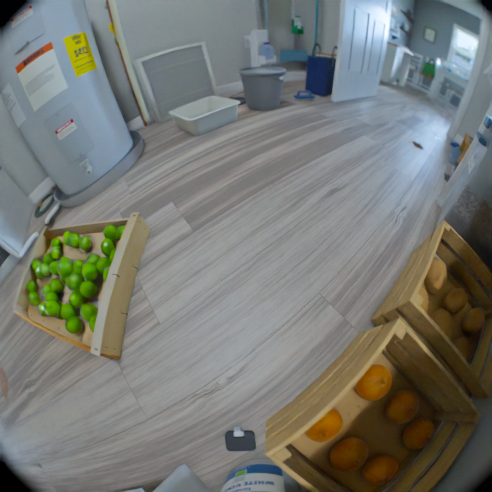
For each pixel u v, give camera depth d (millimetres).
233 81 1291
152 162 798
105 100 556
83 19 208
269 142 807
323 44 1359
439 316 297
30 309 410
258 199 612
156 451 241
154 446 248
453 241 330
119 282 411
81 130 513
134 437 254
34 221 703
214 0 637
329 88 1203
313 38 1266
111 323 359
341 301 424
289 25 1052
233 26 885
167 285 471
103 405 289
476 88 510
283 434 189
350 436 231
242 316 423
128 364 358
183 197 642
